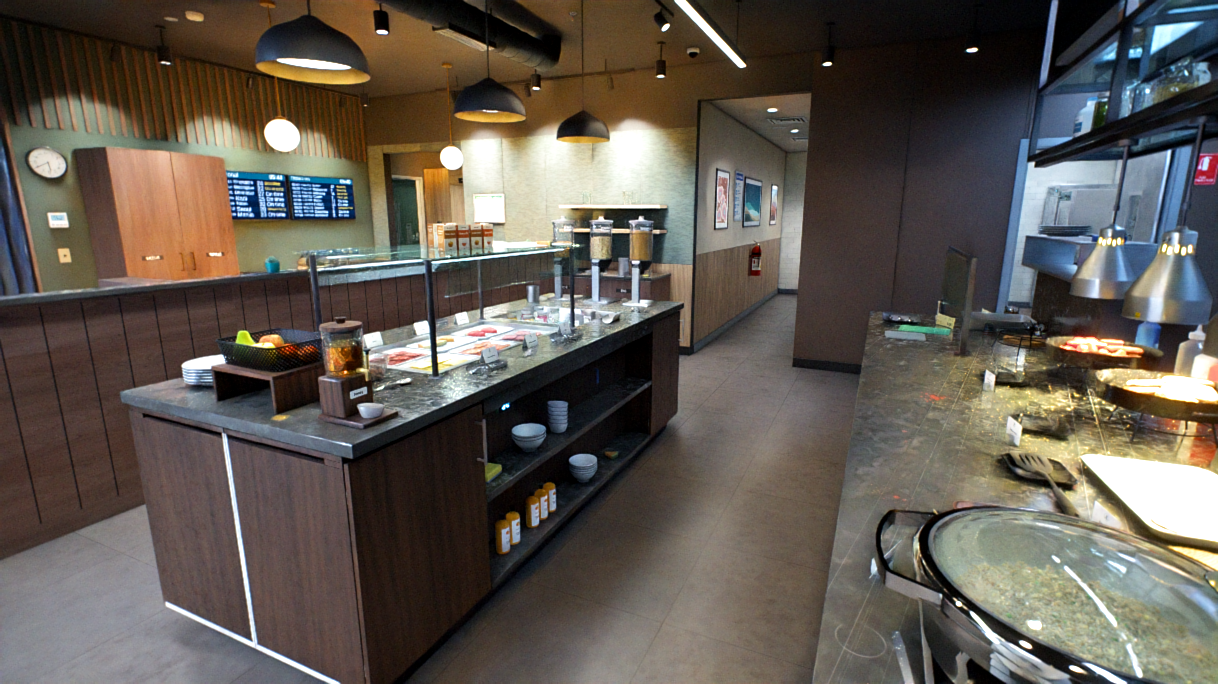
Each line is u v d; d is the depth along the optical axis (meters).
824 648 0.811
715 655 2.016
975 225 4.986
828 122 5.310
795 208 10.954
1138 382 1.584
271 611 1.822
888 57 5.018
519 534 2.462
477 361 2.376
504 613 2.222
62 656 1.995
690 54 5.188
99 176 4.837
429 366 2.360
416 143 7.307
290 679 1.902
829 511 3.001
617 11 4.250
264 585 1.810
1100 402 1.893
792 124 7.557
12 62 4.536
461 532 2.006
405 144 7.382
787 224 11.069
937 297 5.211
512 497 2.619
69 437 2.723
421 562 1.833
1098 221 7.997
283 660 1.847
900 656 0.661
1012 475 1.356
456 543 1.987
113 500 2.907
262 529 1.756
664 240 6.183
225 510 1.821
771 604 2.282
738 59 4.112
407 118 7.291
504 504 2.564
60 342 2.661
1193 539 1.057
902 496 1.251
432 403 1.847
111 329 2.835
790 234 11.081
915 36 4.803
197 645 2.049
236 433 1.717
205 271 5.506
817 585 2.400
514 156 6.752
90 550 2.621
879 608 0.894
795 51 5.261
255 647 1.904
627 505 3.052
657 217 6.167
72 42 4.838
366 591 1.635
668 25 3.812
